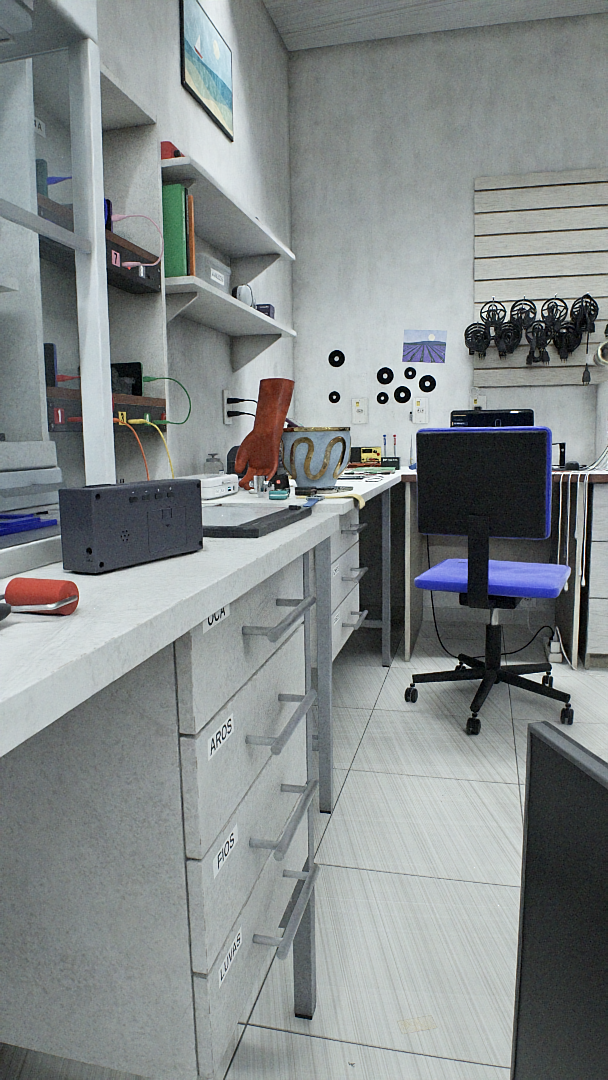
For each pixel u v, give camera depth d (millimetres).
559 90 3068
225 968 698
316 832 1647
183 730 622
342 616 1831
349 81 3270
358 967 1211
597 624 2698
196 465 2325
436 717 2316
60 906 680
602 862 614
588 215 3097
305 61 3303
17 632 407
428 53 3172
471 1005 1118
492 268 3222
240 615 734
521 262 3190
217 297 1892
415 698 2438
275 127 3128
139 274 1477
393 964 1216
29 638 394
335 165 3338
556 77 3063
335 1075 993
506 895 1398
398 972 1197
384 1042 1050
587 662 2742
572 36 3023
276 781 876
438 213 3261
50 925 687
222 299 1921
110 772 645
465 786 1853
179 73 2120
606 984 611
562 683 2603
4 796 678
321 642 1672
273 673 856
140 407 1497
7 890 693
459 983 1167
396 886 1438
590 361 2997
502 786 1847
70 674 352
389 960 1226
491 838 1605
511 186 3154
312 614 1701
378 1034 1065
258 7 2853
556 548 3268
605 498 2631
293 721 791
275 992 1156
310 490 1806
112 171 1573
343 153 3322
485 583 2120
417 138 3236
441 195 3247
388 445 3461
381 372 3419
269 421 2020
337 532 1749
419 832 1638
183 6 2111
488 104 3145
